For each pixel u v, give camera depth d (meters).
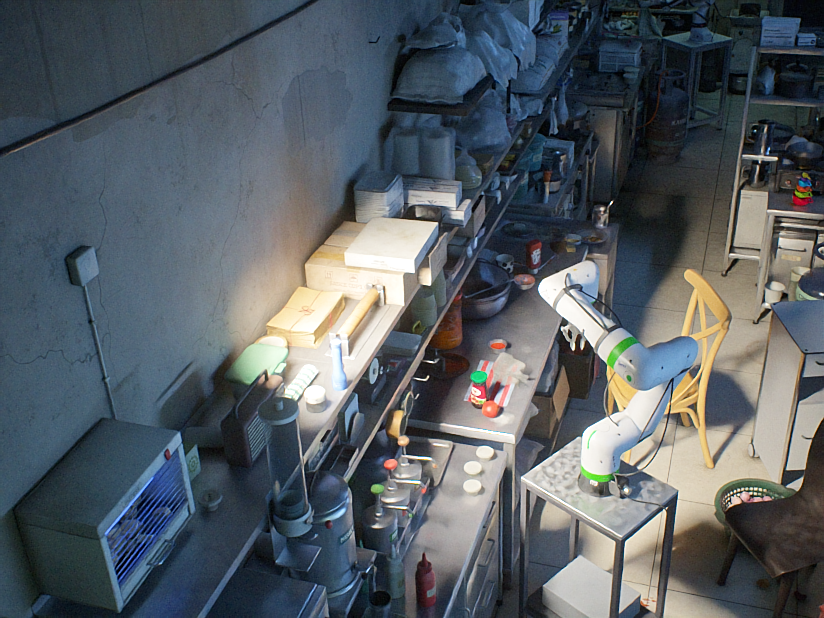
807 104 5.992
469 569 3.556
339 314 3.392
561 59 6.376
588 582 3.933
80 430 2.376
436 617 3.117
